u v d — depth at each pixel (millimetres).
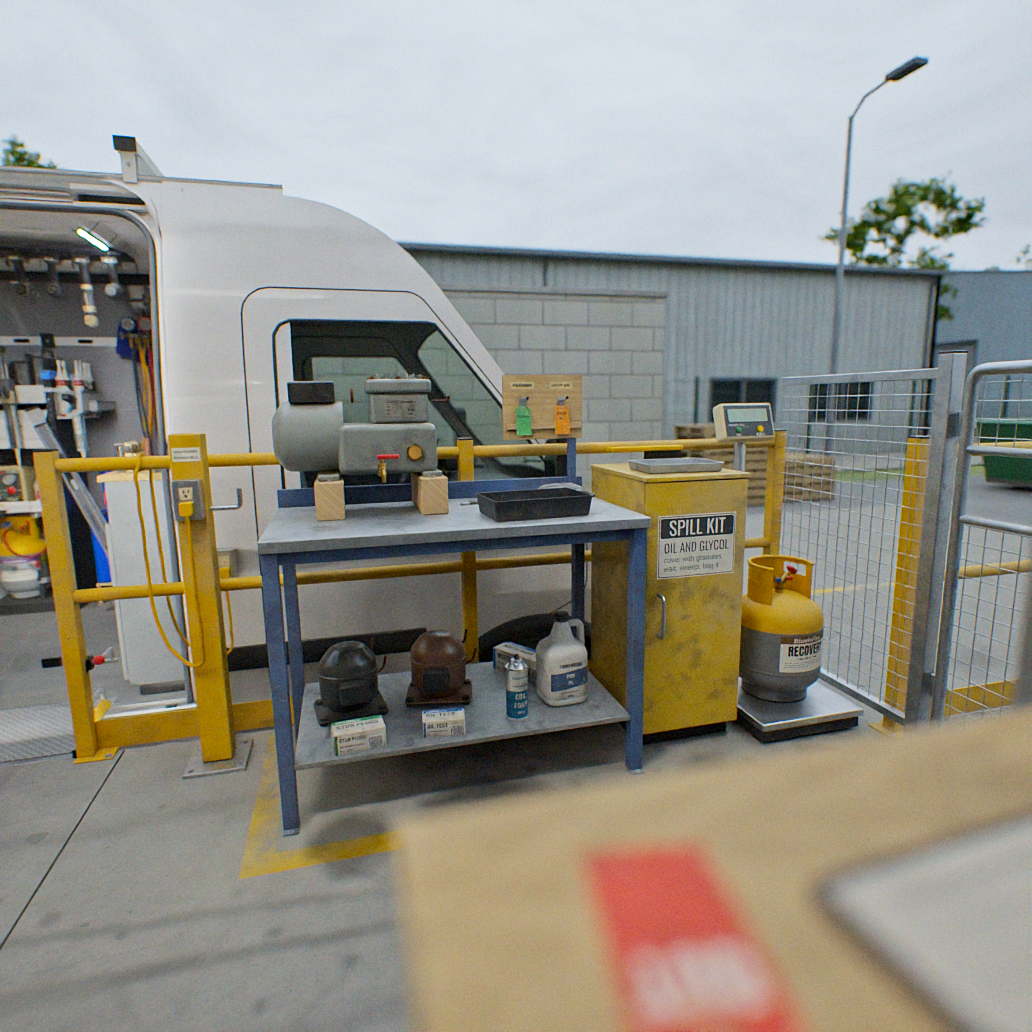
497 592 2745
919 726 2042
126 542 2472
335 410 1901
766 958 221
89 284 3334
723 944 225
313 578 2229
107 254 3292
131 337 3744
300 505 2129
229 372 2362
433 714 1894
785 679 2216
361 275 2506
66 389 3529
